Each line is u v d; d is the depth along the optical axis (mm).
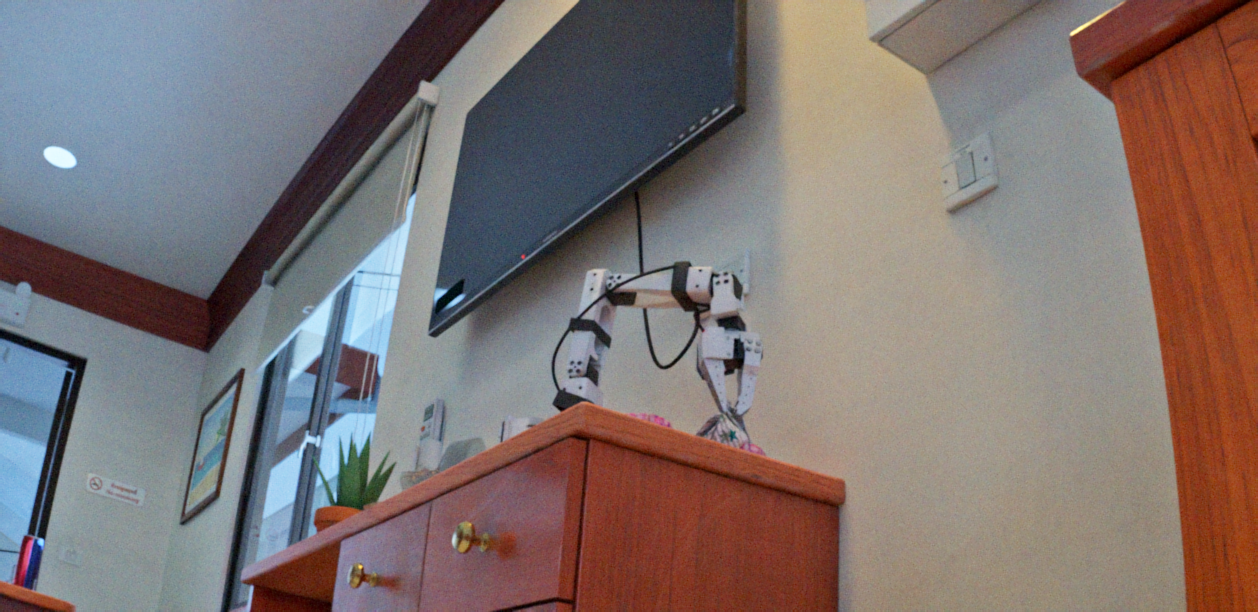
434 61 3088
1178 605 774
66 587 4207
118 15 3205
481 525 1098
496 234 2041
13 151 3947
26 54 3382
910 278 1192
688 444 1058
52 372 6172
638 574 984
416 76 3225
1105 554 856
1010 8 1154
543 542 980
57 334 4604
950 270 1141
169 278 4872
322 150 3826
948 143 1206
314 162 3893
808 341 1308
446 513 1181
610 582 963
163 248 4610
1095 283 965
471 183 2256
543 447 1048
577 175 1821
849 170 1348
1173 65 473
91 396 4606
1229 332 408
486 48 2774
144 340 4864
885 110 1323
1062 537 903
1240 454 385
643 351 1623
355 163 3513
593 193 1746
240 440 3801
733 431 1128
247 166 3982
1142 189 472
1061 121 1064
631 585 975
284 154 3899
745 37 1538
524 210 1964
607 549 975
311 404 3226
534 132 2051
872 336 1214
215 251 4603
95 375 4654
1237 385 396
